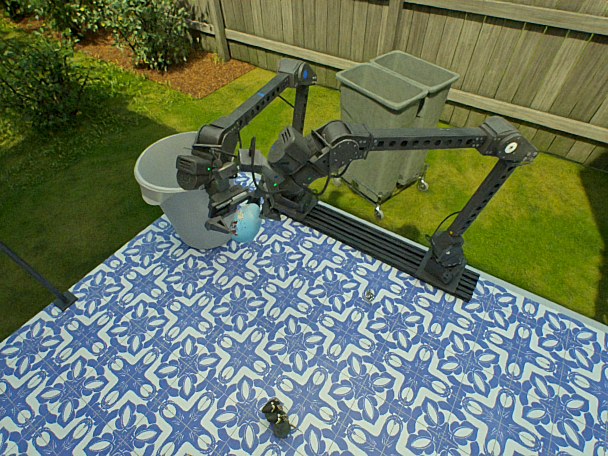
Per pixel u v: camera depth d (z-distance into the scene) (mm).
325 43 3379
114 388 985
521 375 979
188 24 4267
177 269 1255
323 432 898
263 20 3631
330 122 656
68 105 3069
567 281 2045
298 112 1136
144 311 1145
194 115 3408
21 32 5097
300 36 3492
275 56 3844
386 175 2186
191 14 4183
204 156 763
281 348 1050
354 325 1093
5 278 2166
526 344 1038
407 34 2879
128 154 3005
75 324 1121
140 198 2625
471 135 716
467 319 1097
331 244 1314
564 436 878
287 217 1414
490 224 2359
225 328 1098
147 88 3814
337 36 3257
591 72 2344
